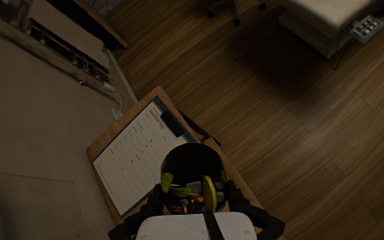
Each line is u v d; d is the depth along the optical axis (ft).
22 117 1.540
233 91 4.416
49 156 1.598
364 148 3.017
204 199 0.750
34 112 1.737
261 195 3.576
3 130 1.251
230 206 0.697
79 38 3.237
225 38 4.924
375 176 2.780
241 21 4.907
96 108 3.081
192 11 5.704
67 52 3.368
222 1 4.863
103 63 3.757
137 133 1.894
